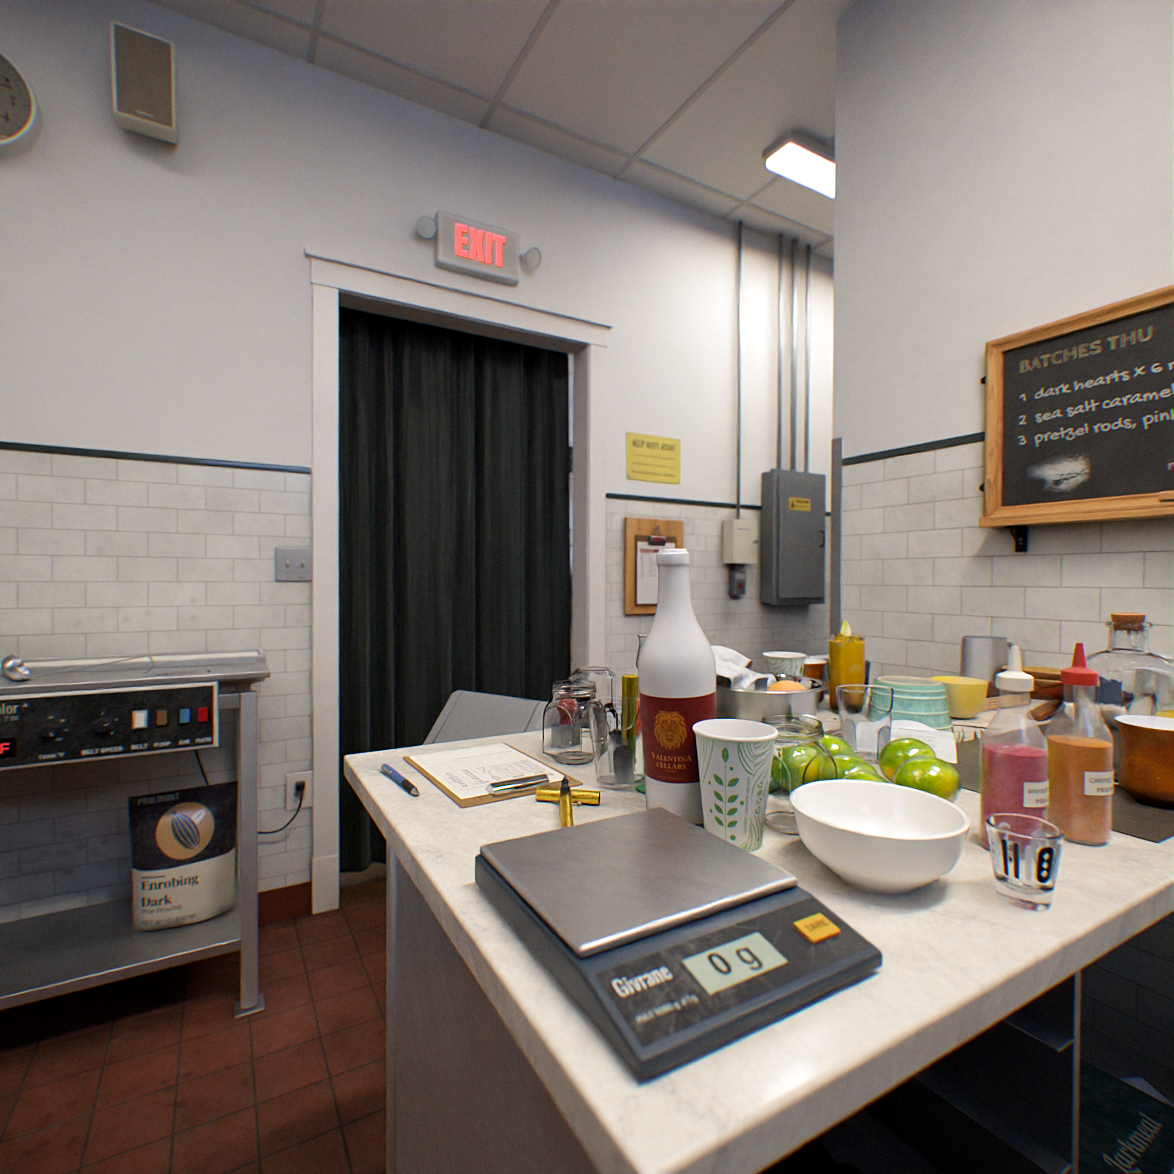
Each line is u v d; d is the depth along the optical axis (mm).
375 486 2553
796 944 408
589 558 2731
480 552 2757
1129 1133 885
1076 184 1443
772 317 3271
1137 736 721
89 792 1896
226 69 2047
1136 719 769
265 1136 1321
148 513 1959
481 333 2598
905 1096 755
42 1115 1371
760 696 1016
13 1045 1575
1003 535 1579
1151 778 710
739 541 3077
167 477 1982
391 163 2309
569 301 2681
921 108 1760
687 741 644
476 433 2774
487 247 2443
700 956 387
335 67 2188
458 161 2433
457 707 1692
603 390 2754
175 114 1855
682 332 2982
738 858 498
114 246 1908
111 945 1657
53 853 1856
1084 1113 918
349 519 2466
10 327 1793
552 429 2945
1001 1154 662
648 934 400
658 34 2050
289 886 2172
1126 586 1366
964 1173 695
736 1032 348
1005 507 1561
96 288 1888
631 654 2862
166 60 1811
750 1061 336
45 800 1845
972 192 1642
